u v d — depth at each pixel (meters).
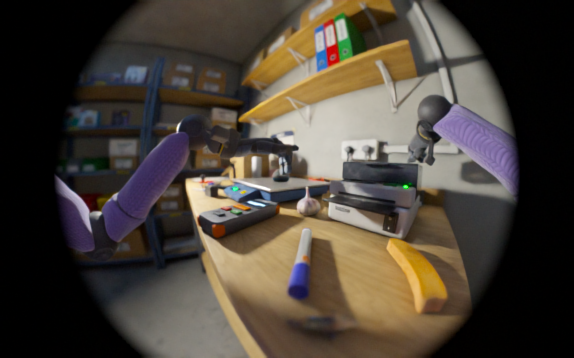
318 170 0.831
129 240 0.836
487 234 0.214
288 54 0.786
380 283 0.117
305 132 0.899
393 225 0.196
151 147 1.202
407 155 0.470
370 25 0.458
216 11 0.818
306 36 0.616
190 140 0.224
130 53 0.829
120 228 0.152
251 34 1.208
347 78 0.519
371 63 0.392
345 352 0.054
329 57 0.480
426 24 0.272
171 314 0.568
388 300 0.092
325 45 0.488
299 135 0.941
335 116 0.724
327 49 0.481
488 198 0.226
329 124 0.758
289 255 0.184
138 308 0.491
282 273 0.147
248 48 1.446
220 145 0.257
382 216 0.218
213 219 0.222
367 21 0.439
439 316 0.054
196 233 1.045
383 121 0.535
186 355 0.341
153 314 0.507
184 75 1.064
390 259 0.155
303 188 0.500
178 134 0.210
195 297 0.782
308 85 0.615
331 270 0.150
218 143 0.250
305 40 0.649
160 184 0.205
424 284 0.082
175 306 0.644
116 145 0.771
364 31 0.513
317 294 0.114
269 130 1.216
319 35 0.500
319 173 0.826
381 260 0.156
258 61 0.953
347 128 0.676
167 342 0.369
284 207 0.417
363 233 0.242
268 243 0.215
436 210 0.323
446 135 0.160
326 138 0.779
